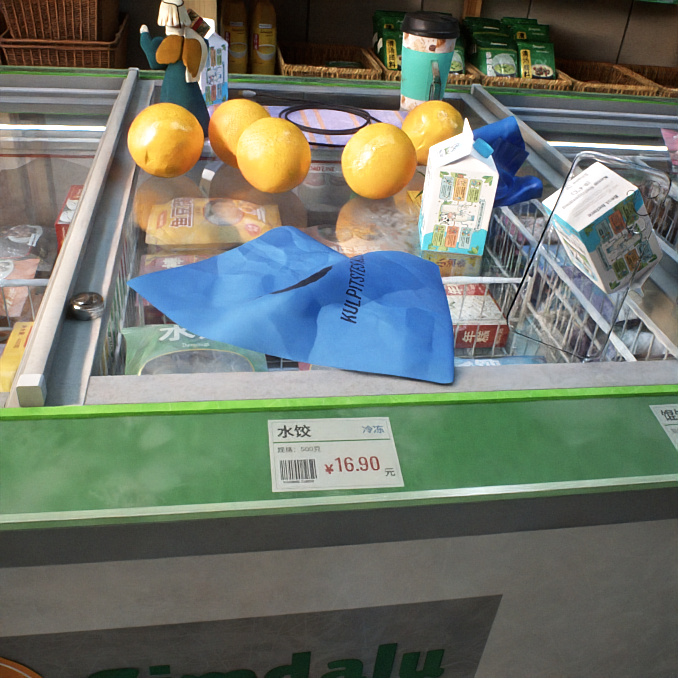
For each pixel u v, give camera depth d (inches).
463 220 26.33
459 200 25.90
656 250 24.26
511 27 95.99
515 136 32.77
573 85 97.45
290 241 25.80
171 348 29.43
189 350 29.43
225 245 42.46
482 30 95.66
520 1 101.67
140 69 92.16
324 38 100.38
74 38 73.79
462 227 26.49
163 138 28.88
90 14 72.59
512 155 32.26
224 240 42.16
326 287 20.98
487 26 95.86
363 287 21.62
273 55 89.68
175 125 29.07
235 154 31.24
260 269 24.33
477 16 100.44
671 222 47.66
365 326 20.98
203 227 41.94
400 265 23.71
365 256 23.48
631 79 100.04
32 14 71.51
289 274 24.21
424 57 40.75
